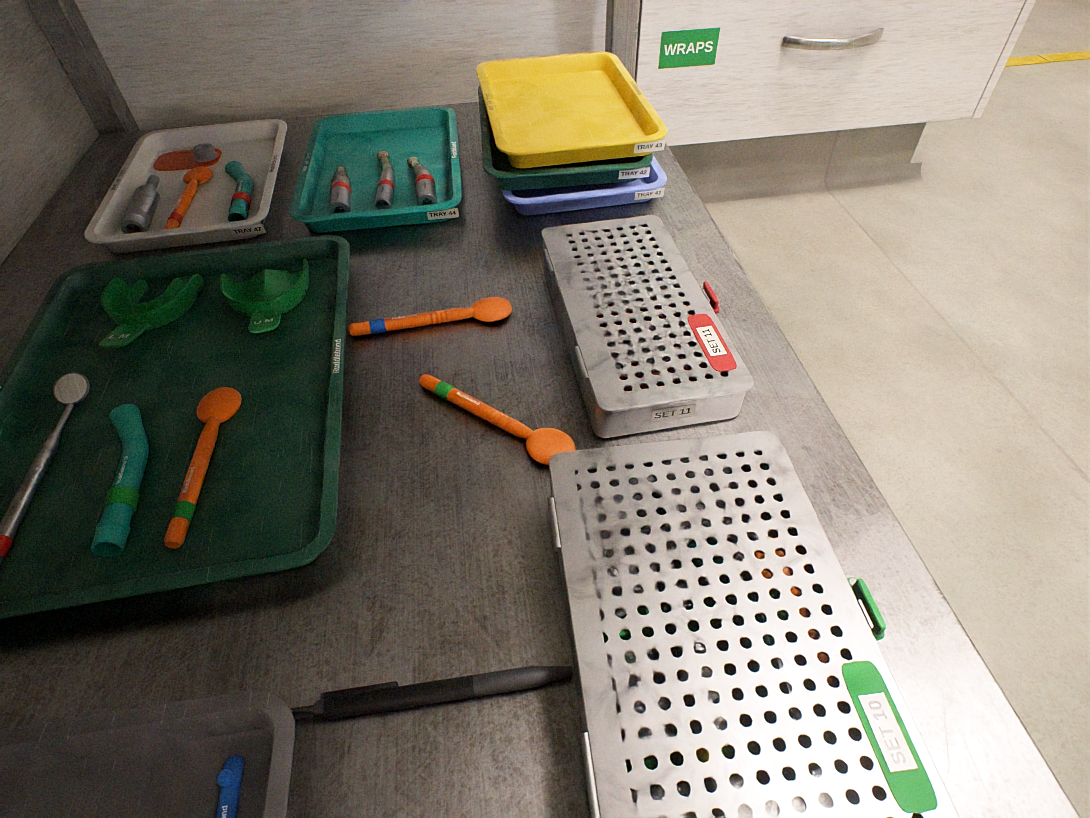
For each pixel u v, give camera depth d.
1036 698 0.557
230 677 0.326
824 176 1.158
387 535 0.381
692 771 0.259
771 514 0.341
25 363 0.466
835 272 0.987
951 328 0.891
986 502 0.695
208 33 0.802
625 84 0.680
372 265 0.572
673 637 0.297
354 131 0.750
